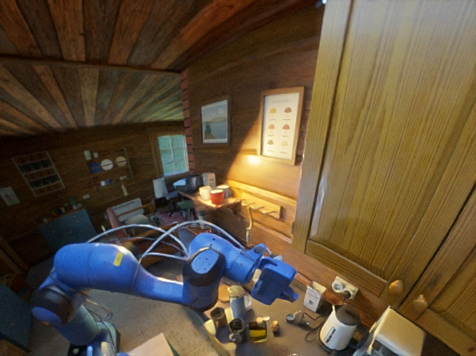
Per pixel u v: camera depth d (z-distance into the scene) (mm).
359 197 373
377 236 396
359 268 472
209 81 693
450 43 115
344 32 173
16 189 1451
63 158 1809
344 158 341
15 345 1031
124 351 1540
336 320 774
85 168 2201
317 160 379
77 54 339
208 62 614
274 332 938
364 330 752
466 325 334
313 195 443
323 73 242
